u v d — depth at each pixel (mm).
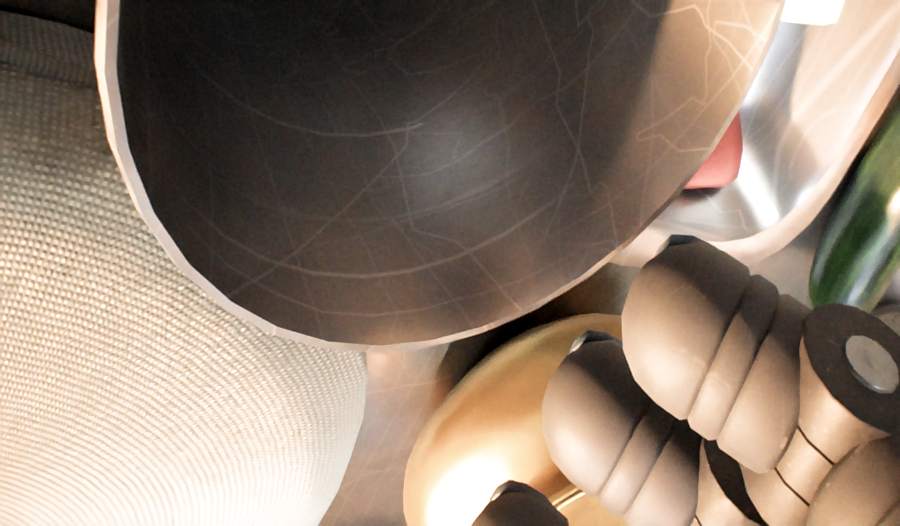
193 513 236
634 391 135
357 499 370
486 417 298
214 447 225
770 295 114
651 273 118
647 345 116
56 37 188
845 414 102
